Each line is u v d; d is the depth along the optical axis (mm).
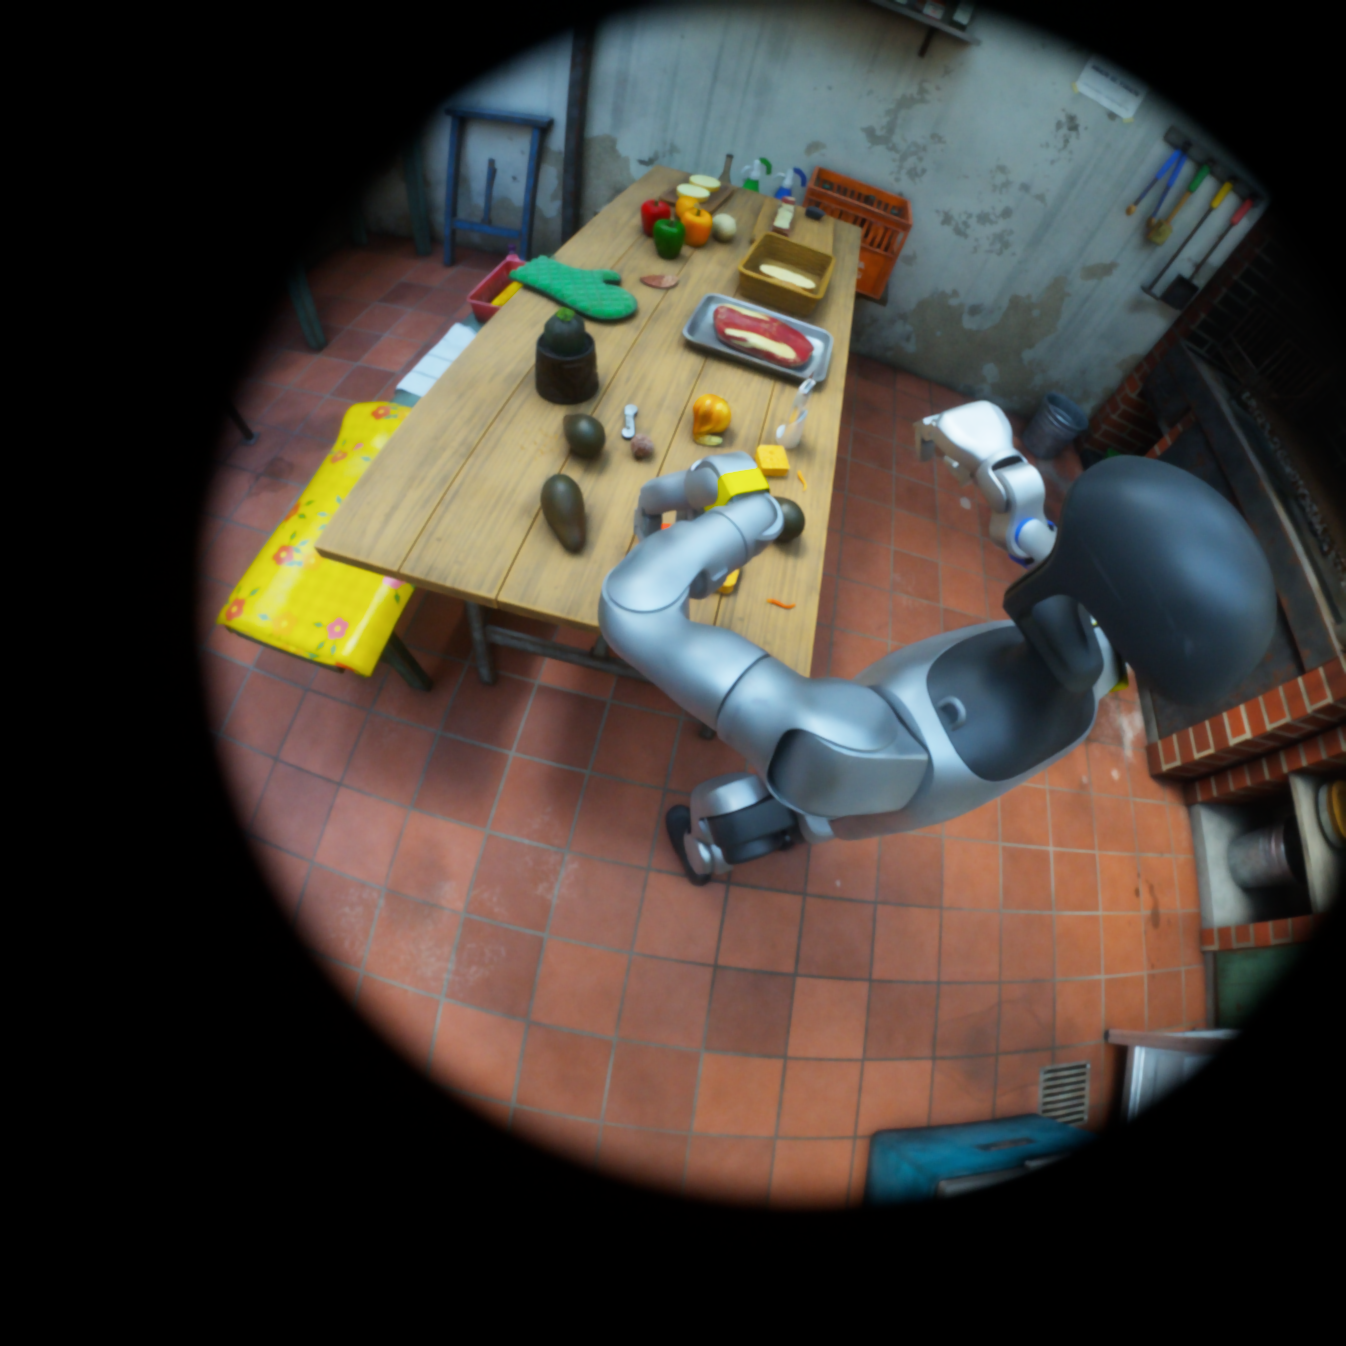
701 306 1099
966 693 353
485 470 767
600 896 1140
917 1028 1173
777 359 1081
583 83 1554
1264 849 1504
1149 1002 1350
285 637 786
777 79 1592
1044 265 2077
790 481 944
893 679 369
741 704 336
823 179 1883
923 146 1751
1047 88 1483
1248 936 1338
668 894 1189
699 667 349
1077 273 2076
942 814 353
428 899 1007
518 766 1228
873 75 1550
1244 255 1738
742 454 504
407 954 930
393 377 1685
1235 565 211
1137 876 1576
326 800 1022
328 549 624
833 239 1561
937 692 355
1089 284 2106
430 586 668
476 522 720
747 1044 1059
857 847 1384
